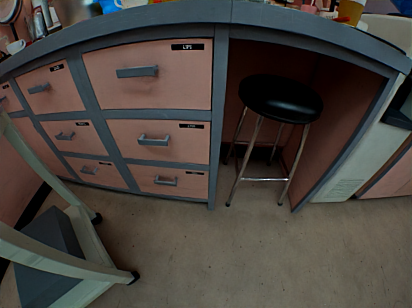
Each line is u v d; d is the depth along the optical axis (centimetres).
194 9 21.0
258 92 44.0
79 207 54.9
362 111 34.5
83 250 41.6
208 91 34.7
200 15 21.7
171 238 67.5
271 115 43.2
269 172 96.9
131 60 30.2
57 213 41.8
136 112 40.2
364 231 61.7
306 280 50.3
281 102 40.3
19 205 56.2
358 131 35.9
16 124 47.7
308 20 19.3
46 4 35.3
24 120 45.5
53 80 33.1
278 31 23.4
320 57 53.4
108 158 56.4
